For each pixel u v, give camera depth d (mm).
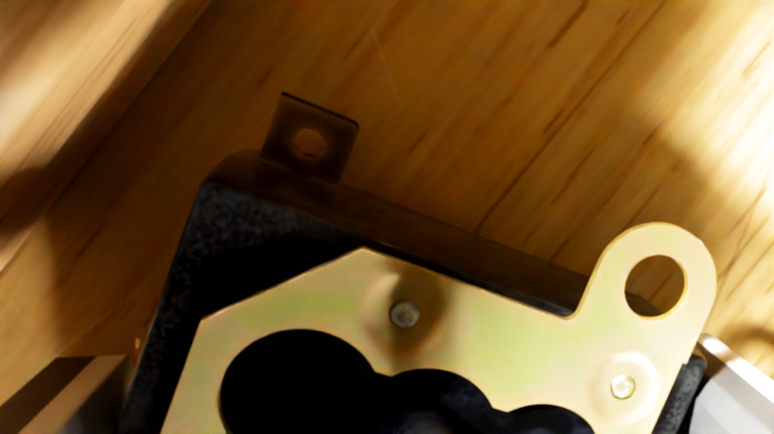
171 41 91
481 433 90
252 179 81
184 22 90
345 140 92
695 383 96
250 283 83
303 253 80
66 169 90
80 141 86
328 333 83
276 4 98
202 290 78
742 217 122
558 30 108
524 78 108
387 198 107
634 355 91
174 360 79
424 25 103
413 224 93
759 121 119
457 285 83
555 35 108
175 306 78
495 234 113
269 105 101
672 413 96
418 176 108
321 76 102
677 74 114
